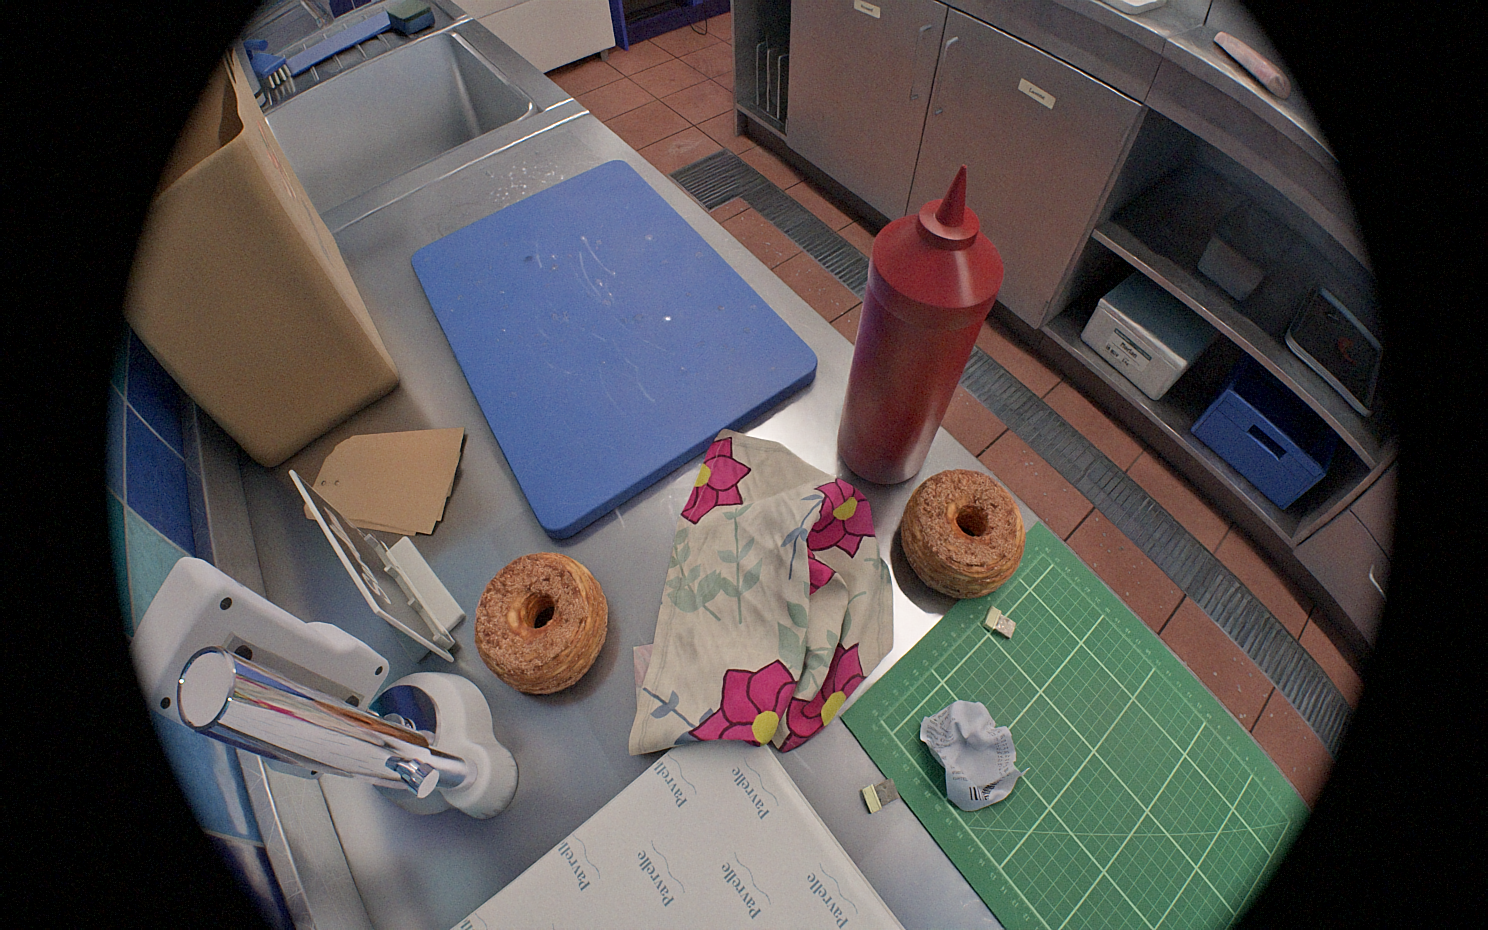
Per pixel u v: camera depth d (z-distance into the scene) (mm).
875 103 1642
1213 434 1333
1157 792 341
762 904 298
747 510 432
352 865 324
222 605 183
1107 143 1162
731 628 393
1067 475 1604
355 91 940
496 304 557
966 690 381
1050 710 372
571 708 380
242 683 159
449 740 338
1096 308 1470
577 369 512
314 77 931
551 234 612
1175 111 1012
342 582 425
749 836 316
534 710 379
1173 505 1440
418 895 318
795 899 299
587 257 591
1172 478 1482
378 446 486
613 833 317
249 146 327
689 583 422
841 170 1913
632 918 294
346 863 323
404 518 451
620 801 326
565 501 443
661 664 388
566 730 372
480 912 293
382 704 331
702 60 2729
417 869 326
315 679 232
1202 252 1290
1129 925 302
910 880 326
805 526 389
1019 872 323
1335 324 1155
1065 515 1431
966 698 378
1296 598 1292
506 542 443
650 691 371
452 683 361
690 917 295
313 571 429
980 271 312
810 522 391
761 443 486
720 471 472
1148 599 1310
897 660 395
